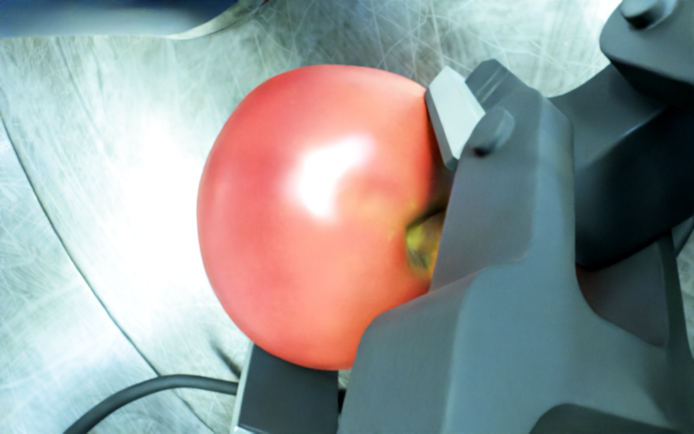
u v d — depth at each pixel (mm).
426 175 74
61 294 111
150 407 124
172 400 137
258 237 59
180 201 119
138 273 126
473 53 110
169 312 130
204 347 134
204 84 110
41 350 90
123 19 63
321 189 61
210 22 95
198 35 102
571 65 111
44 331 95
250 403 67
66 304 111
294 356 66
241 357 135
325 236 61
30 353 84
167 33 88
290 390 77
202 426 142
